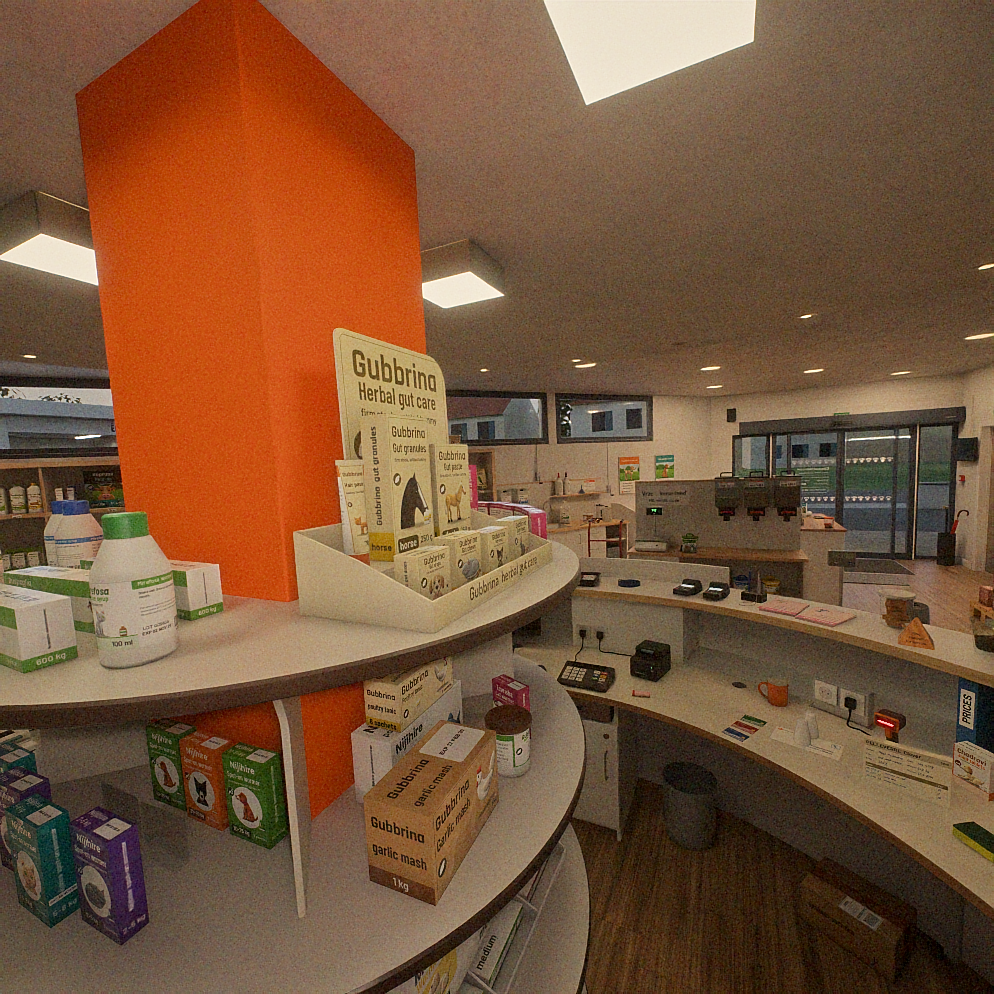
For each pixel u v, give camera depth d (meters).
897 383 7.438
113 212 0.696
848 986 1.633
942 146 0.932
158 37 0.615
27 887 0.531
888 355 5.429
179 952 0.482
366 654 0.434
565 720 0.878
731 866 2.128
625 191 1.038
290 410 0.623
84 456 4.662
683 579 2.743
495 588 0.604
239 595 0.663
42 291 1.430
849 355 5.321
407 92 0.736
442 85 0.725
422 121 0.799
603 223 1.175
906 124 0.863
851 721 1.913
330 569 0.533
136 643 0.427
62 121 0.762
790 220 1.204
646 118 0.816
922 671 1.972
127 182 0.674
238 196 0.582
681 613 2.506
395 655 0.436
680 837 2.238
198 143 0.603
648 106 0.789
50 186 0.927
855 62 0.718
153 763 0.704
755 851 2.201
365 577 0.512
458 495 0.737
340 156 0.703
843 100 0.796
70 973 0.466
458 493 0.737
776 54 0.697
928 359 5.809
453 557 0.584
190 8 0.584
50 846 0.514
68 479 4.596
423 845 0.516
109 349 0.738
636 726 2.684
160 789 0.704
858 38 0.676
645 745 2.704
